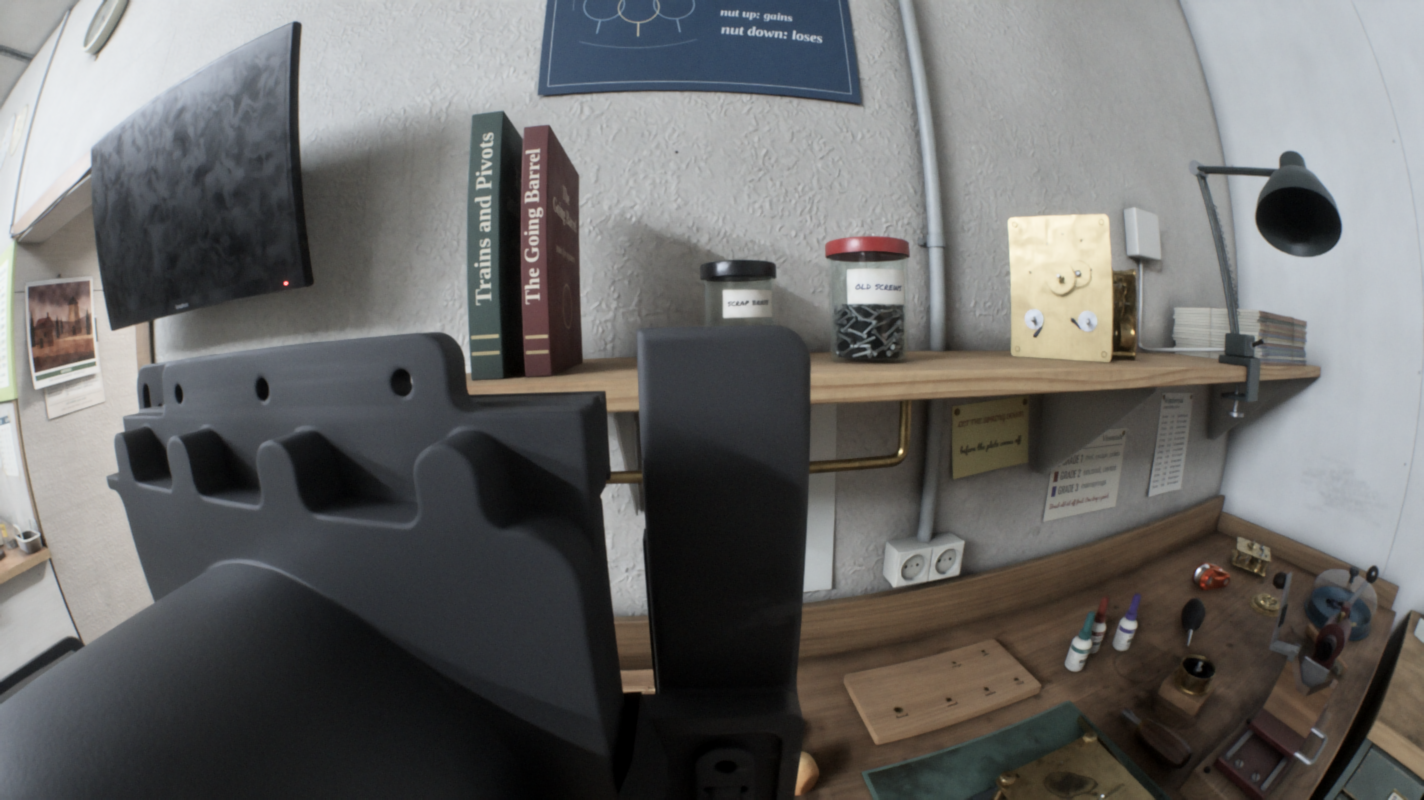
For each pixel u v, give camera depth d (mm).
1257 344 374
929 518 617
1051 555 663
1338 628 153
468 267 339
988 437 634
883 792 374
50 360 562
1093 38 559
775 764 60
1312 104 298
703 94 539
